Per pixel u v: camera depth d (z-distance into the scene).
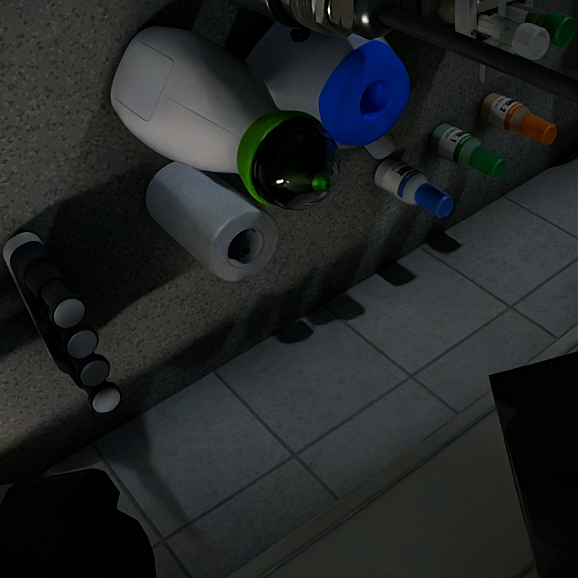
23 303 0.451
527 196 0.689
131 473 0.515
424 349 0.569
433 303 0.603
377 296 0.616
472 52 0.271
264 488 0.496
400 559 0.388
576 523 0.062
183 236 0.439
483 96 0.612
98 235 0.461
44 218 0.433
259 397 0.553
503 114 0.597
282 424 0.533
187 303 0.531
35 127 0.403
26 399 0.486
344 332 0.591
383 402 0.537
